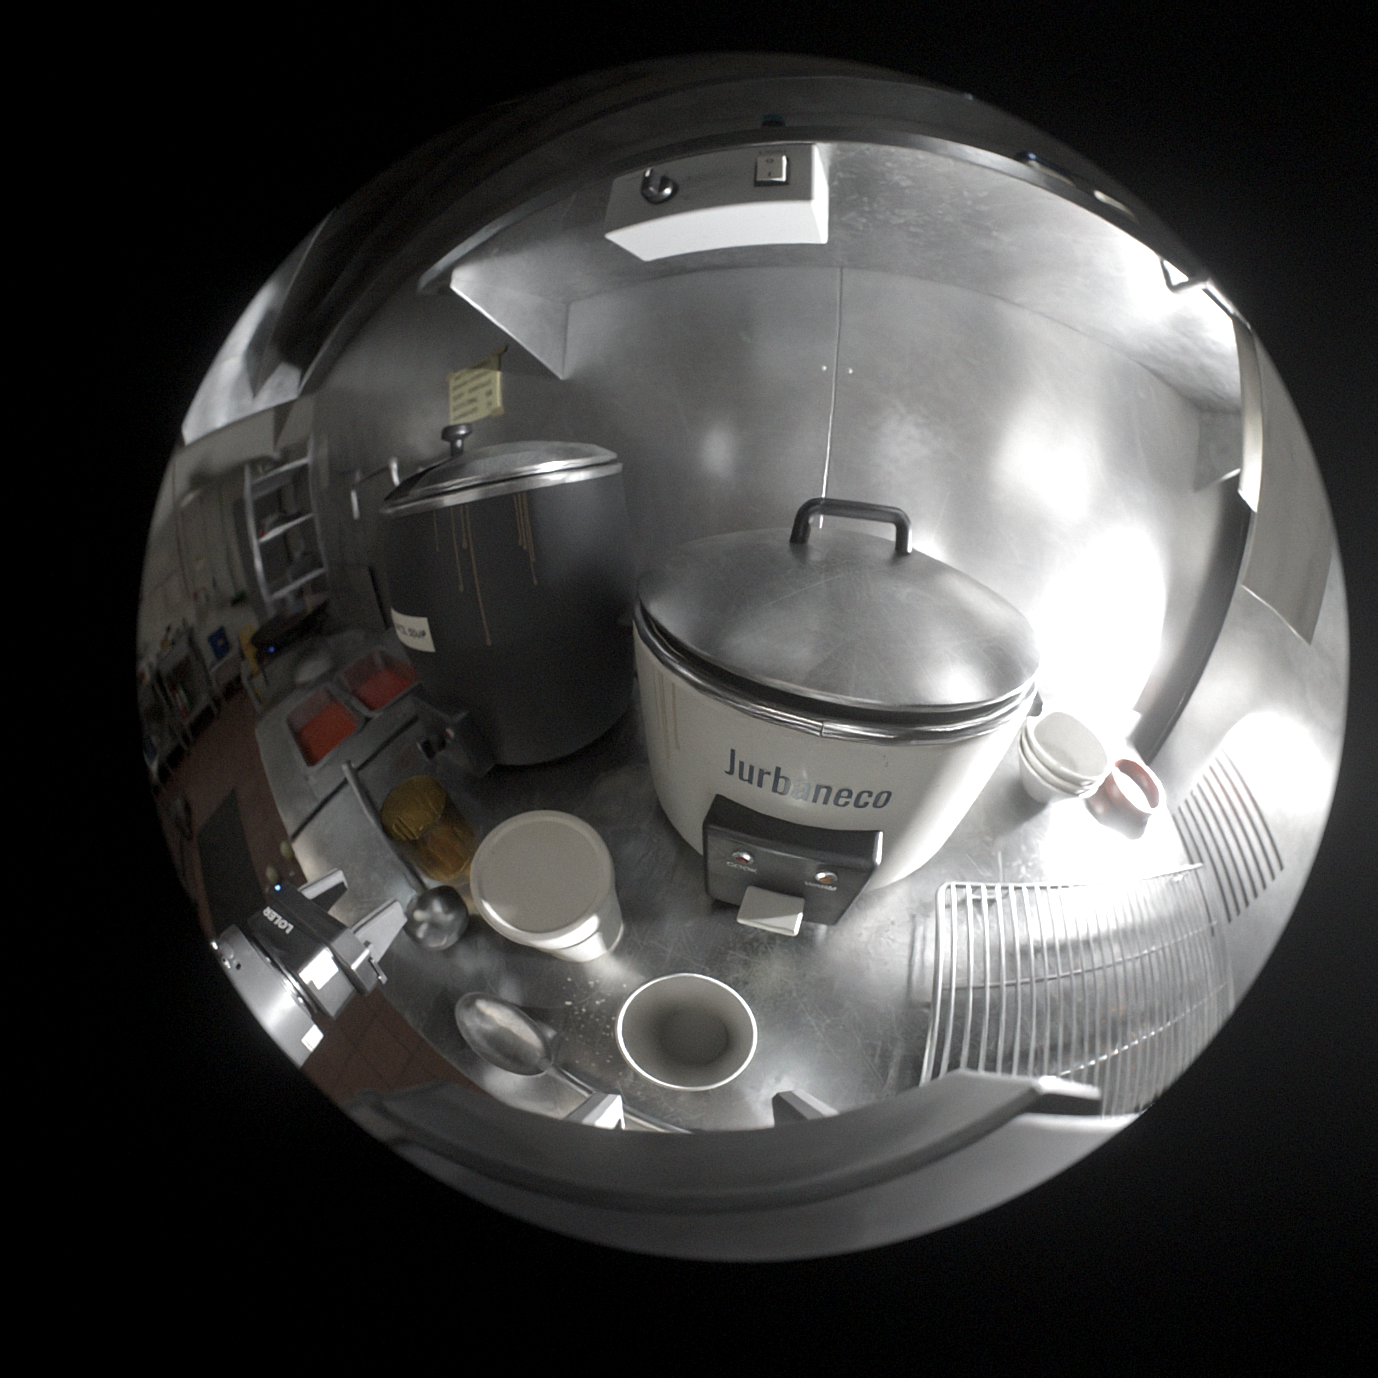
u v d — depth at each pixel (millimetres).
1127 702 491
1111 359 244
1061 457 372
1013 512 443
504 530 271
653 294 413
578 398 540
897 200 146
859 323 377
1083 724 405
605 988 221
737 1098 144
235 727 940
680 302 416
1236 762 209
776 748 205
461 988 177
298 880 564
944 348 359
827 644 206
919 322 349
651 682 265
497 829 242
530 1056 145
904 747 188
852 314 372
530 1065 136
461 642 288
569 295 401
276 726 344
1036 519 433
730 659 204
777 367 446
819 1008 218
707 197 138
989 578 504
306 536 1299
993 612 258
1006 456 408
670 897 311
